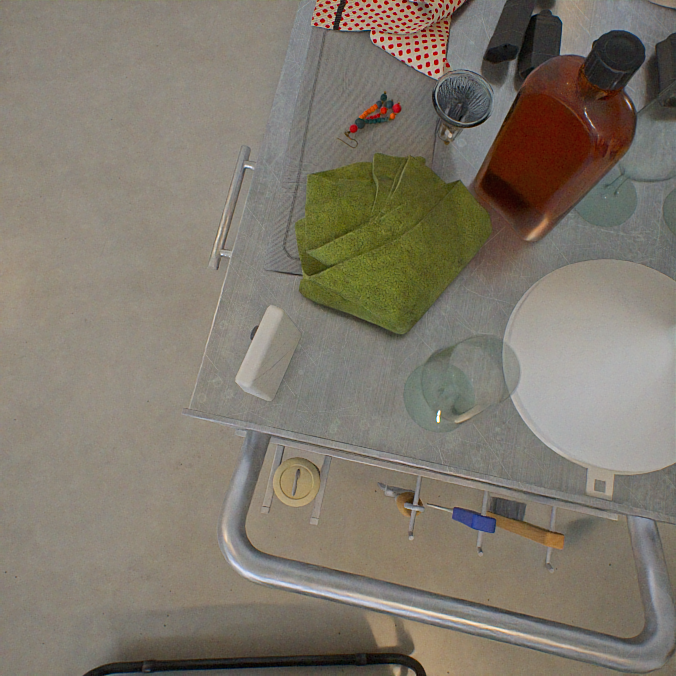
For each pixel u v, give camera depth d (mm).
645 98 587
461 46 598
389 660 1235
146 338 1422
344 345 522
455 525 1330
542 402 488
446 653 1268
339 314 529
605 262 525
